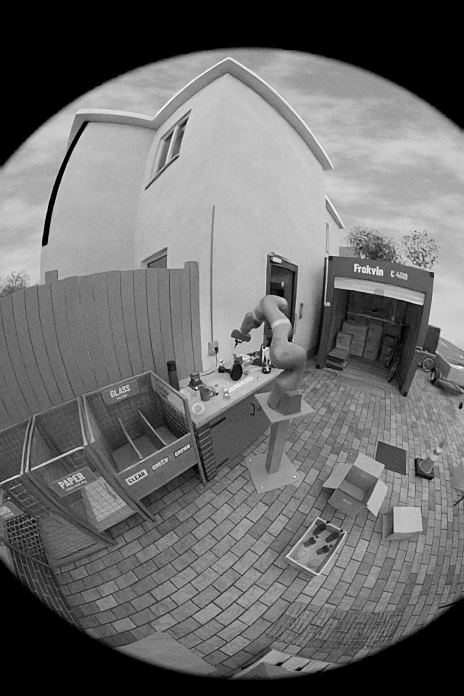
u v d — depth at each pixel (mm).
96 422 985
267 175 1546
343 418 2305
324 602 364
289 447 1869
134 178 1618
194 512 1118
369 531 834
